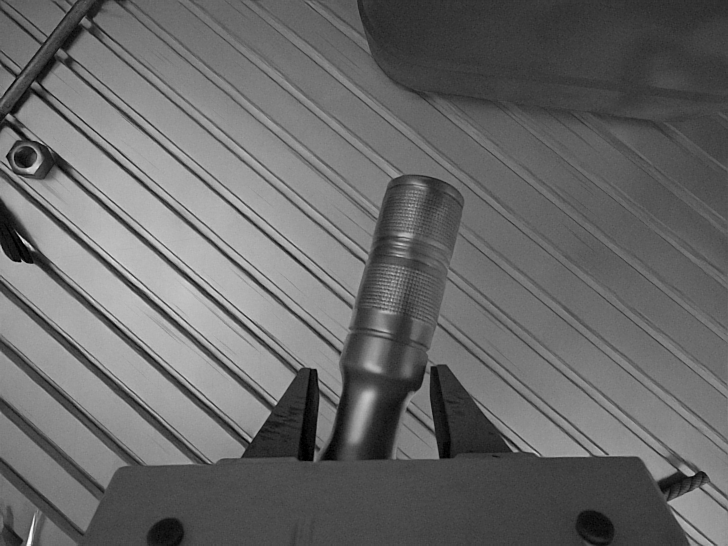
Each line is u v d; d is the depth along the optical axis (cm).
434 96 51.1
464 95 49.0
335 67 51.4
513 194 50.0
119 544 9.6
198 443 48.2
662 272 49.2
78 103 51.0
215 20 51.8
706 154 50.2
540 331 48.9
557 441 48.0
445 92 48.8
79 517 47.7
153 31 52.8
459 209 17.7
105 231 49.9
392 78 49.3
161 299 49.3
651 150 50.2
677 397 48.3
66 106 51.0
